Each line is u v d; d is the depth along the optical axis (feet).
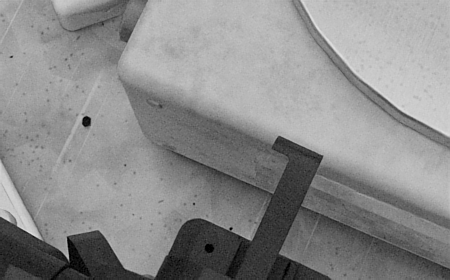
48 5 2.096
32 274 0.985
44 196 2.024
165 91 1.658
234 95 1.648
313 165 1.375
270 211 1.377
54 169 2.034
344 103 1.644
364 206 1.705
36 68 2.072
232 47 1.662
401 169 1.623
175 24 1.670
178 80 1.653
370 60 1.615
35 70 2.071
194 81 1.653
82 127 2.049
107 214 2.016
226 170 1.936
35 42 2.082
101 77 2.067
